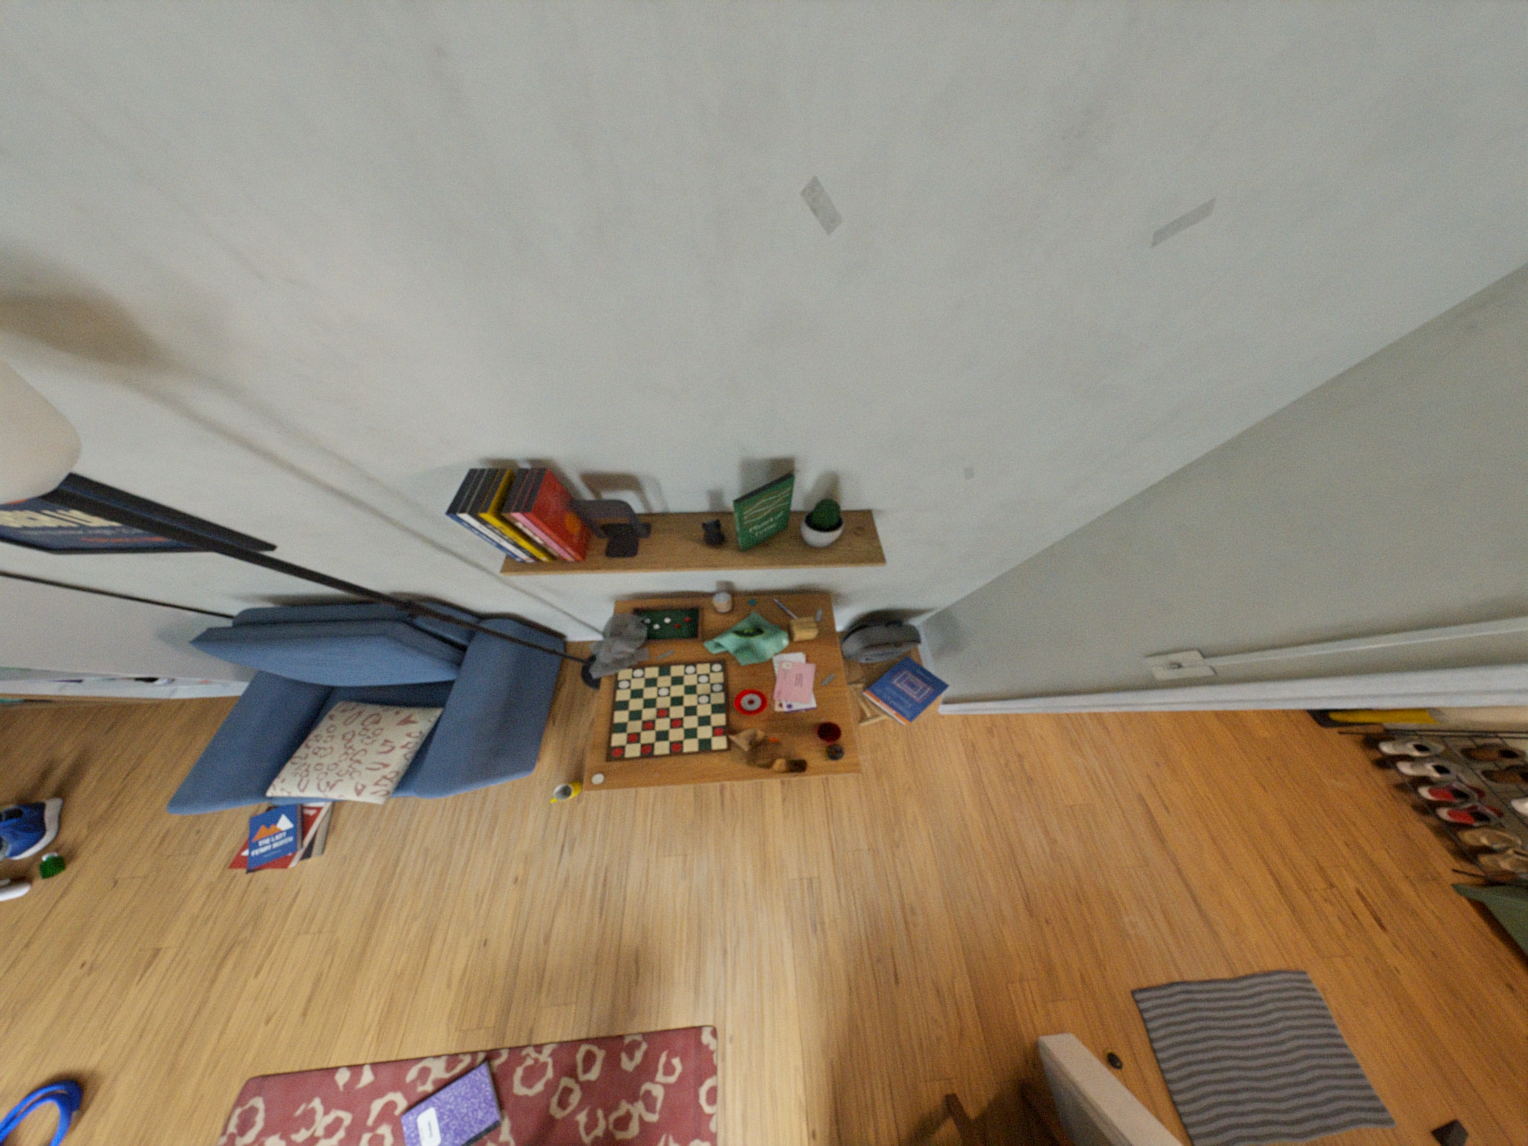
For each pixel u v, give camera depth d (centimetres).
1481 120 30.9
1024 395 56.1
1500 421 43.7
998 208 34.8
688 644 123.2
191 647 121.8
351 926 133.5
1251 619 66.6
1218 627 71.4
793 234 35.9
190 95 26.4
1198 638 74.7
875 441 64.0
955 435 63.6
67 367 44.6
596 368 48.2
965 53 26.4
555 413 54.8
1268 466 63.4
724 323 43.6
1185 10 25.2
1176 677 78.5
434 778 111.8
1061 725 183.0
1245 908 148.1
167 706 169.1
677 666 118.1
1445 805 171.7
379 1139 109.5
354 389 49.3
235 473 63.4
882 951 136.5
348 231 34.0
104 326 40.5
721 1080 118.6
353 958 129.3
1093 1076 112.5
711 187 32.4
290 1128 109.8
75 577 97.5
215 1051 117.0
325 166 30.0
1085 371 52.6
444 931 134.0
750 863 148.5
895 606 166.8
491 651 134.0
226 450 58.4
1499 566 44.2
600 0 23.8
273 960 128.2
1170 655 79.4
